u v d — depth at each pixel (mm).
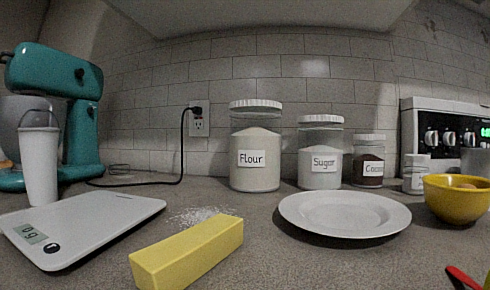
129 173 572
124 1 380
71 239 133
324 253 179
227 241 179
